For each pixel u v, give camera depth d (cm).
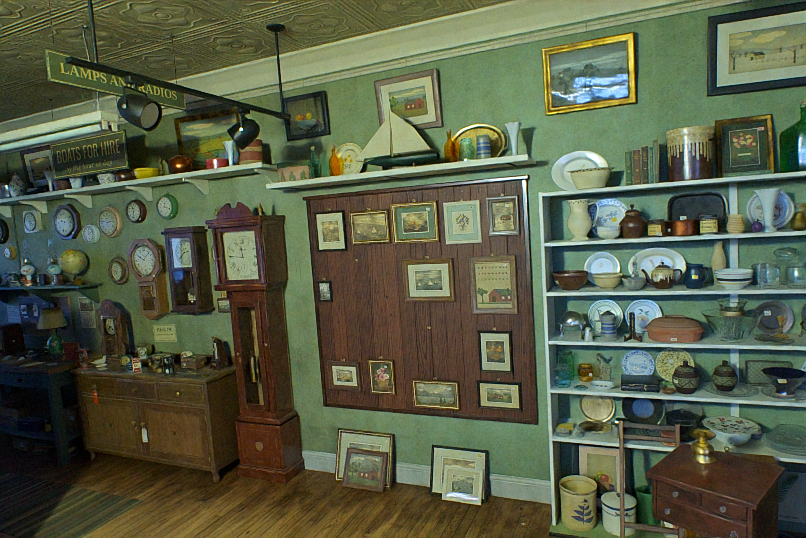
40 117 479.7
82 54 339.6
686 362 281.0
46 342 528.3
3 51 323.6
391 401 377.2
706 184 279.4
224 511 358.0
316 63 367.6
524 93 319.3
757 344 263.0
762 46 266.9
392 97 348.9
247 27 316.2
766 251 279.4
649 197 298.9
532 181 323.4
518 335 335.6
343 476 383.4
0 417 500.8
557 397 330.2
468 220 339.0
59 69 255.3
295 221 394.3
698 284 273.3
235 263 392.5
